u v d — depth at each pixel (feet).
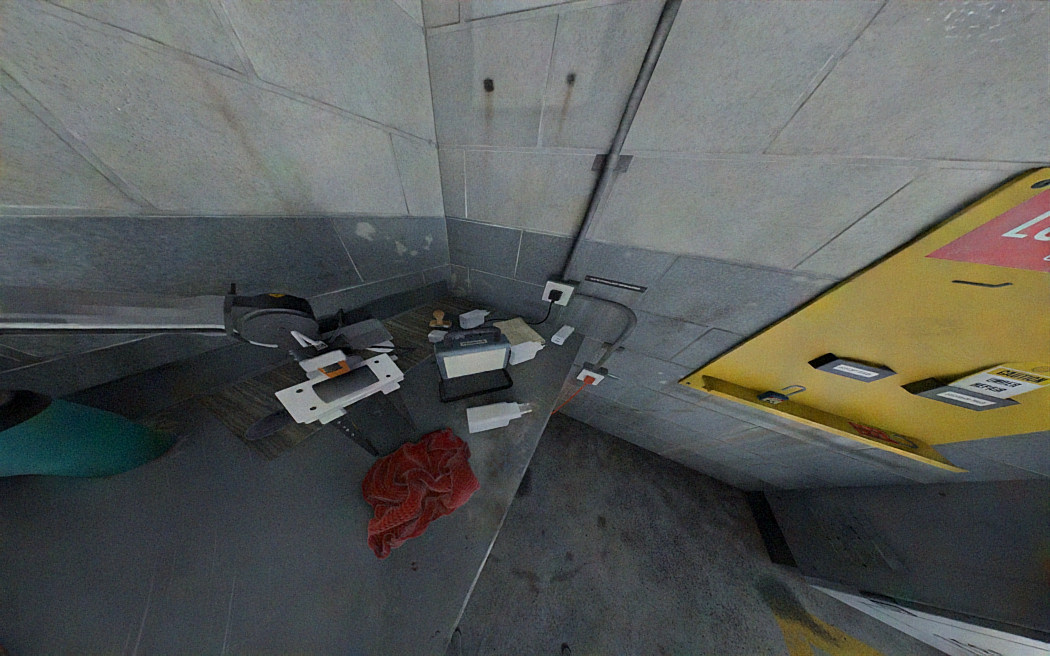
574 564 2.319
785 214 1.190
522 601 2.066
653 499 2.937
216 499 0.825
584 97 1.218
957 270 1.042
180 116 0.817
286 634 0.598
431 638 0.616
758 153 1.097
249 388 1.254
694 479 3.226
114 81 0.701
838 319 1.356
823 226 1.160
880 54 0.818
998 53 0.738
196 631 0.588
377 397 1.301
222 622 0.603
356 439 0.842
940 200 0.965
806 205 1.137
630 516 2.743
